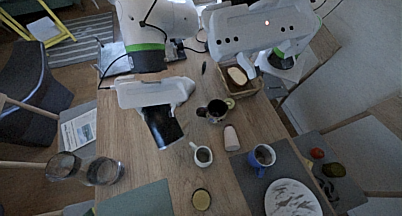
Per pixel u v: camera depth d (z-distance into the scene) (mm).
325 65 1005
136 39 343
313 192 548
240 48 235
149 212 536
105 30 2177
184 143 646
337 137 1058
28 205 1217
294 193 543
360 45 797
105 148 647
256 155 606
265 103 721
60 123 1029
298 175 575
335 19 877
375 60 755
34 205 1215
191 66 841
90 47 2025
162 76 815
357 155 961
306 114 1271
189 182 578
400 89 698
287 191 546
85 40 2092
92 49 2007
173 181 581
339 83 950
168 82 410
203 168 599
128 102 413
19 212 1197
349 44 844
